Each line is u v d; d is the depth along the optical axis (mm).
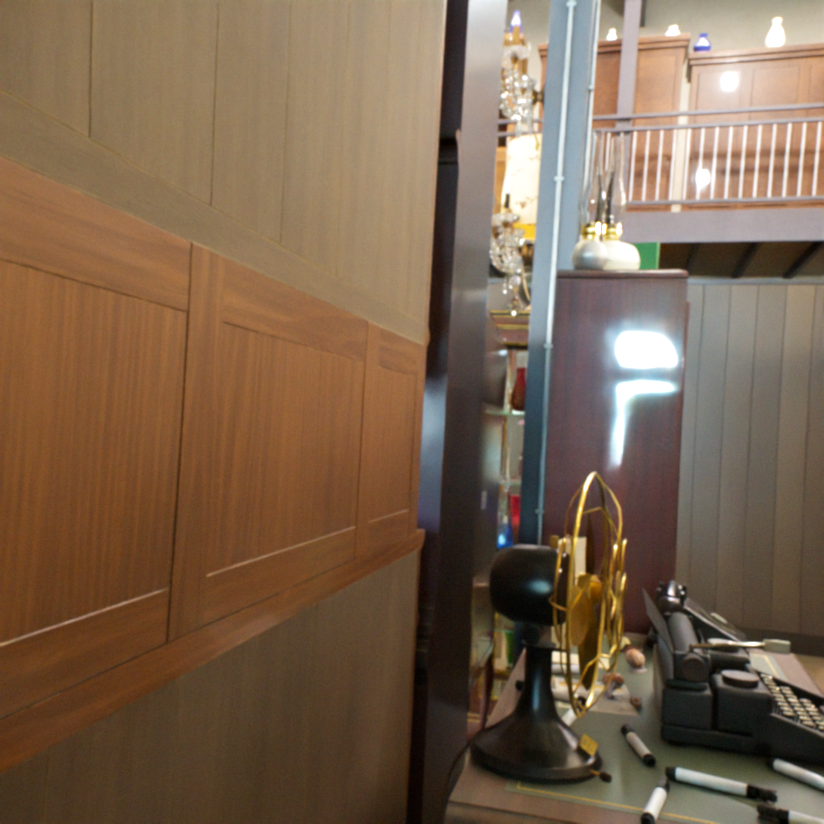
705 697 1374
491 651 3422
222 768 978
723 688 1373
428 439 1963
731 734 1369
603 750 1343
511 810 1118
